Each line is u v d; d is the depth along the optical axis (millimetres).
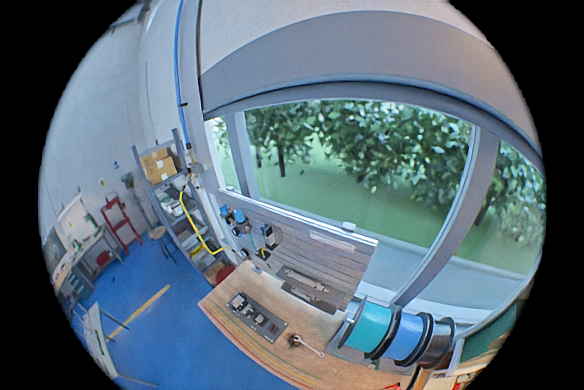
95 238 1380
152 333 1022
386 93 313
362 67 246
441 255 409
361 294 853
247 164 852
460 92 134
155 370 525
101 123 1275
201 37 394
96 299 889
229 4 229
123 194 2337
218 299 911
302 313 823
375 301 788
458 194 332
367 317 480
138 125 2232
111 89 1097
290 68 335
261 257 777
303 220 533
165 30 442
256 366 985
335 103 2188
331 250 517
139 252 2350
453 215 349
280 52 316
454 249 362
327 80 361
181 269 2102
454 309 522
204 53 450
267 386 774
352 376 422
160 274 1957
